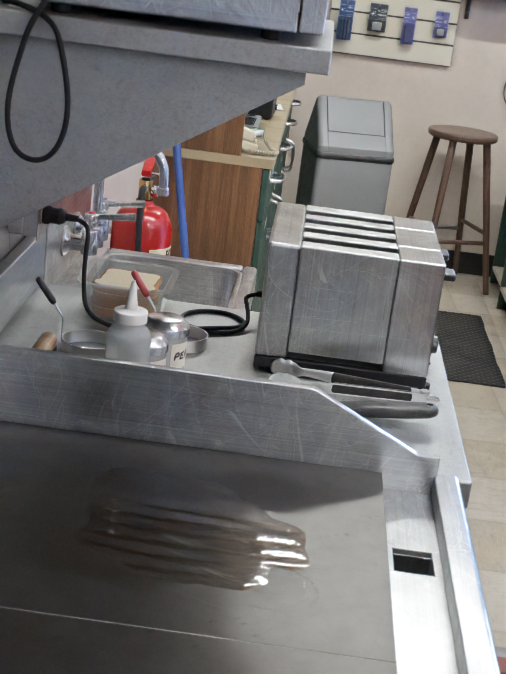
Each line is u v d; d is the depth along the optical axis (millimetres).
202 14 1612
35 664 1118
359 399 1902
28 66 1700
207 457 1585
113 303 2115
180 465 1552
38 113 1719
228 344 2071
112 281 2137
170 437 1610
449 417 1875
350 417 1586
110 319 2121
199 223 3777
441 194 5801
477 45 5986
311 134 5707
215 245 3795
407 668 1223
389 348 1934
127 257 2677
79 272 2503
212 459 1581
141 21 1672
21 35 1621
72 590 1244
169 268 2679
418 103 6089
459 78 6039
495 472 3983
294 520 1447
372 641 1221
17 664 1114
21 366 1594
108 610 1217
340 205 5641
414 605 1340
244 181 3729
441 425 1841
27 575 1261
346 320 1925
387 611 1278
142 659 1145
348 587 1315
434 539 1493
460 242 5888
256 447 1607
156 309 2203
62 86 1705
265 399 1586
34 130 1726
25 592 1230
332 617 1254
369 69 6054
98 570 1287
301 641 1206
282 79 1683
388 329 1926
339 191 5618
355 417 1585
